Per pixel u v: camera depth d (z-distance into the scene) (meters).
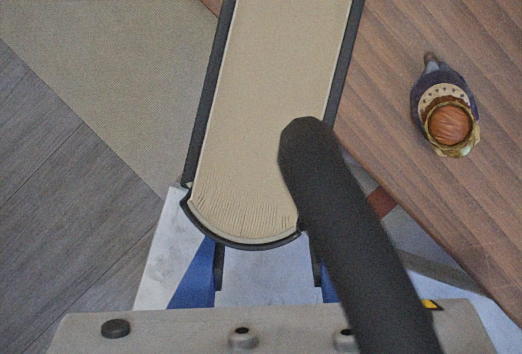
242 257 0.837
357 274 0.067
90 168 1.480
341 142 0.654
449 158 0.645
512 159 0.640
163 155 1.455
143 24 1.410
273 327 0.197
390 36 0.631
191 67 1.416
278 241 0.267
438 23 0.625
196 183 0.269
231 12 0.259
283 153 0.081
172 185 0.835
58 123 1.469
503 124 0.635
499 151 0.640
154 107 1.438
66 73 1.444
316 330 0.195
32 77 1.457
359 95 0.643
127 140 1.456
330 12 0.263
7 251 1.532
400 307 0.065
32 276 1.537
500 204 0.648
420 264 0.848
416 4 0.624
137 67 1.427
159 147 1.452
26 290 1.545
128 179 1.476
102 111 1.451
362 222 0.070
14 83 1.463
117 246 1.505
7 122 1.480
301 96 0.264
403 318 0.065
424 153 0.647
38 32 1.434
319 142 0.079
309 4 0.261
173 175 1.460
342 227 0.070
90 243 1.510
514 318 0.667
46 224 1.512
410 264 0.833
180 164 1.454
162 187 1.467
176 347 0.191
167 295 0.855
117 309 1.531
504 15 0.618
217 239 0.267
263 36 0.263
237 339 0.188
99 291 1.528
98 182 1.483
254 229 0.269
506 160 0.640
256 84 0.265
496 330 0.822
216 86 0.265
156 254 0.847
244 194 0.269
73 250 1.517
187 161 0.265
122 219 1.493
